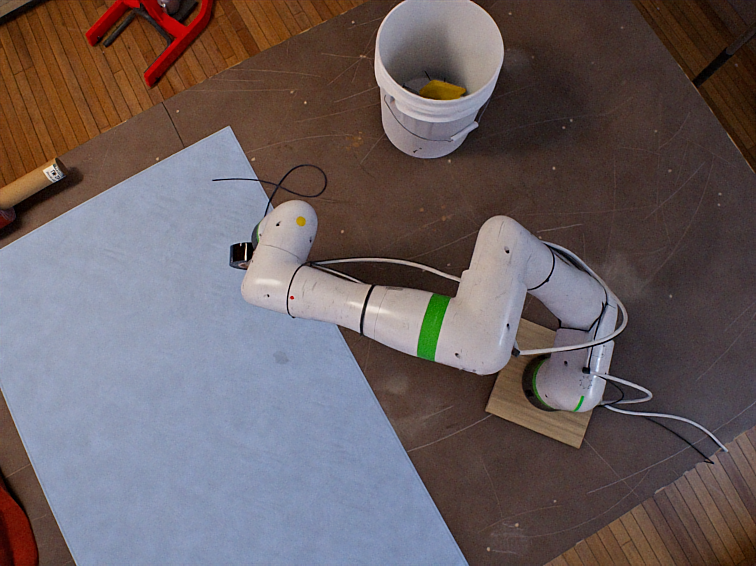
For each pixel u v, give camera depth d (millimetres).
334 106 1579
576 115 1580
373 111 1577
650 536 2180
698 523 2189
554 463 1400
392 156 1551
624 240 1511
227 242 1501
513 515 1376
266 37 2586
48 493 1374
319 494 1382
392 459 1399
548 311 1473
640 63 1615
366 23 1631
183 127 1565
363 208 1522
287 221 1053
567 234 1513
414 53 1468
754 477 2223
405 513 1374
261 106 1578
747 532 2181
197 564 1347
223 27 2597
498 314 918
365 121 1571
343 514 1373
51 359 1438
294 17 2608
